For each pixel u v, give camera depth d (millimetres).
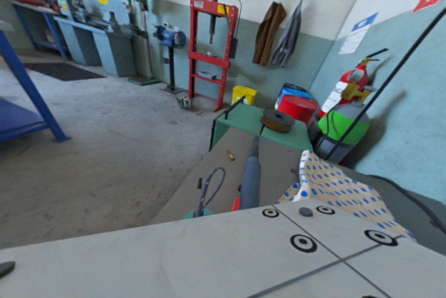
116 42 2425
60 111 1476
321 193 240
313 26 1861
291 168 329
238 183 258
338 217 58
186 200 210
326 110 951
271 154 358
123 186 972
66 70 2375
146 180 1048
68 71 2359
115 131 1411
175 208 197
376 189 336
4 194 786
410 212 296
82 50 2618
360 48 1103
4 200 765
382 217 261
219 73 2547
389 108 632
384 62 776
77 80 2163
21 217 723
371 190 317
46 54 2817
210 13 1824
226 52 2001
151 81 2752
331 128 654
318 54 1987
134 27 2257
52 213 764
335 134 645
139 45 2748
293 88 1878
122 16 2469
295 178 304
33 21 2755
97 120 1490
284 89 1696
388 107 639
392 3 915
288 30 1852
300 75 2181
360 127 599
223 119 702
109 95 1999
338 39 1740
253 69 2341
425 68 539
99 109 1663
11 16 2529
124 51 2593
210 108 2417
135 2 2377
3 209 733
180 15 2269
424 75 533
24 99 1507
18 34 2655
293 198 227
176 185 1069
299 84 2246
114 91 2137
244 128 673
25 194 808
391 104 629
